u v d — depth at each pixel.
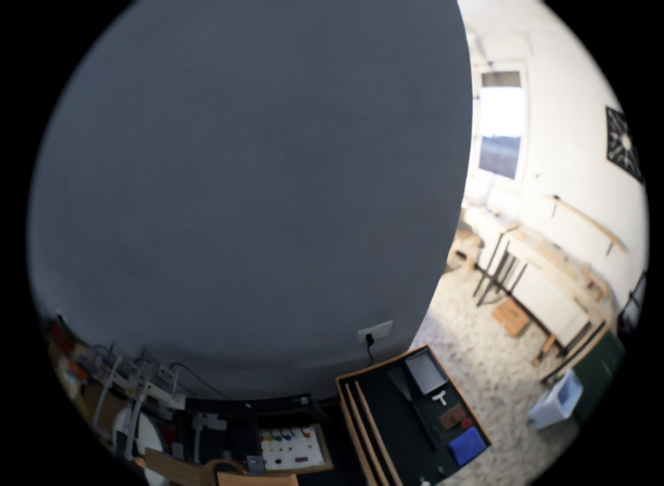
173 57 0.106
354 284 0.398
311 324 0.428
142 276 0.242
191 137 0.183
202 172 0.212
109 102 0.080
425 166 0.306
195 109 0.166
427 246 0.409
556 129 0.581
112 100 0.082
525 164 1.049
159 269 0.251
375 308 0.467
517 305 1.255
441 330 1.258
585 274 0.456
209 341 0.373
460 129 0.285
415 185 0.320
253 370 0.489
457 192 0.358
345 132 0.245
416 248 0.400
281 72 0.179
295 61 0.175
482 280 1.367
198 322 0.334
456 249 1.944
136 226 0.201
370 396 0.449
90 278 0.176
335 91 0.211
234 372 0.475
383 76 0.211
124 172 0.155
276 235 0.293
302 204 0.281
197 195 0.224
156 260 0.241
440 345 1.143
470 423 0.280
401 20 0.156
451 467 0.170
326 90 0.207
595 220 0.412
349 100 0.222
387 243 0.367
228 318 0.351
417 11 0.143
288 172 0.252
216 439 0.522
